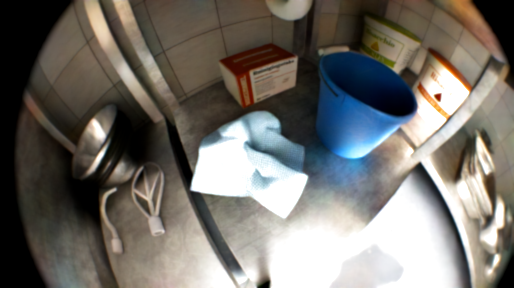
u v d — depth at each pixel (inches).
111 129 9.64
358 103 8.33
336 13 19.89
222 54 18.75
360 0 17.67
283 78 17.57
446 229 15.99
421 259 14.89
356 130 10.63
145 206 13.19
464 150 12.93
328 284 15.77
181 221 12.64
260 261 11.17
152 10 8.08
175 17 10.65
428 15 10.58
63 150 8.17
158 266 10.51
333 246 11.41
